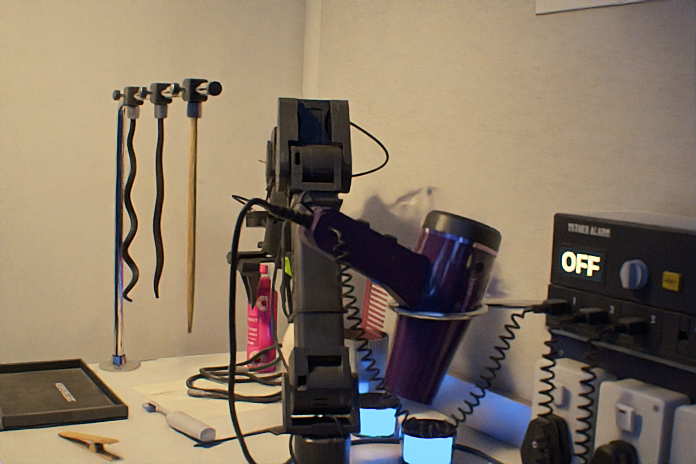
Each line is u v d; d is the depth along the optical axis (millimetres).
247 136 1582
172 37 1492
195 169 1071
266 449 1047
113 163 1462
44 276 1420
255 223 1386
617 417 756
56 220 1422
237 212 1586
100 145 1448
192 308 1087
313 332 959
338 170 1032
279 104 1057
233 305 834
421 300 915
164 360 1438
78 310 1454
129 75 1461
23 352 1412
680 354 707
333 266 992
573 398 814
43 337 1427
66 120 1414
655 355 731
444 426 1024
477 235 917
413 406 1245
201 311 1569
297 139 1041
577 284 812
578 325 811
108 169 1459
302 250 993
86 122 1432
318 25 1573
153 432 1085
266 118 1597
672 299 715
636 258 749
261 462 1003
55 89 1400
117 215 1352
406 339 920
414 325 917
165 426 1111
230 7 1540
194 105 1058
